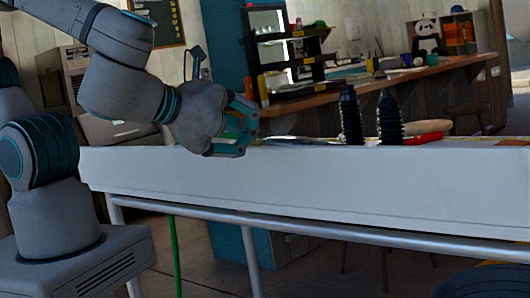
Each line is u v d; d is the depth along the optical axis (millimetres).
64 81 4063
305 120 3113
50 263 829
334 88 3246
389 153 784
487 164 677
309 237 3156
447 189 729
